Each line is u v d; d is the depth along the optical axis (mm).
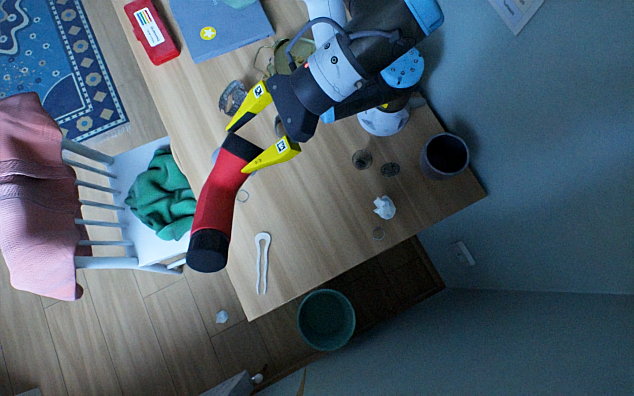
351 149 832
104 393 1357
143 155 1131
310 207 795
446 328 895
